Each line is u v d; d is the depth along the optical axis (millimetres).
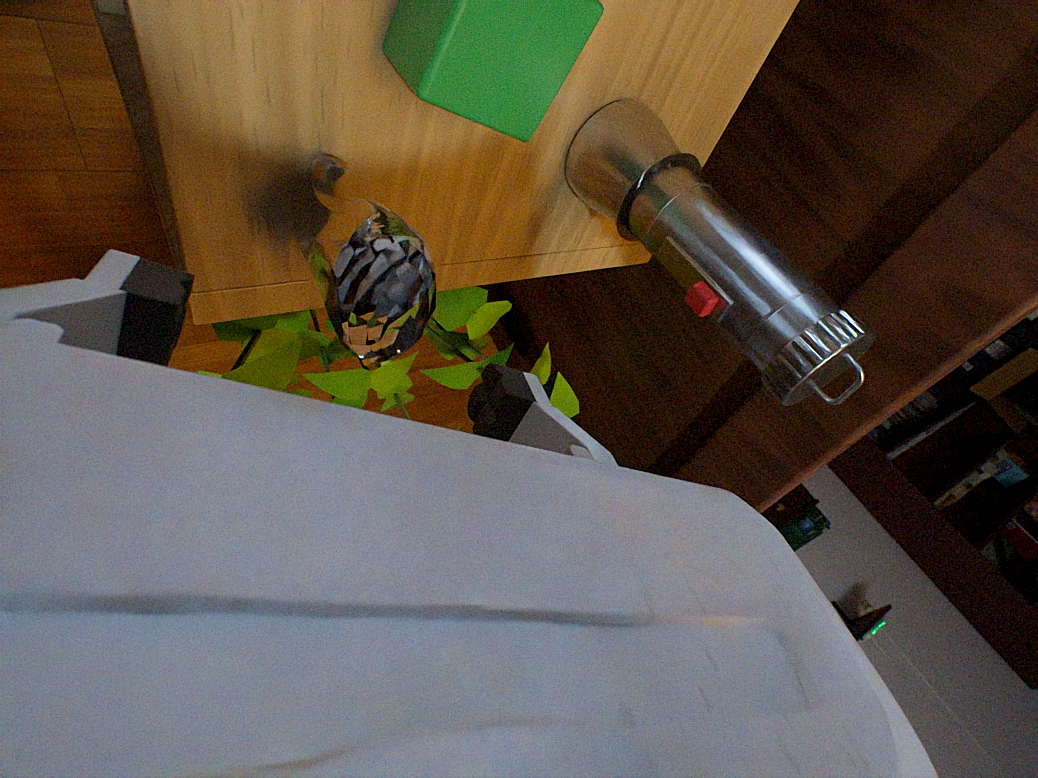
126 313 100
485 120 219
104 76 700
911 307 350
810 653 97
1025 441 3775
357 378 503
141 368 73
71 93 697
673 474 588
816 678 92
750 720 77
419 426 94
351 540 68
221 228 240
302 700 53
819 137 397
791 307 236
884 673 2614
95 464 59
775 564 117
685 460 569
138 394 69
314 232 266
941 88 330
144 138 318
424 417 1782
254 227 248
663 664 81
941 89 330
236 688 51
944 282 332
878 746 86
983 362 3656
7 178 732
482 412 147
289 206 249
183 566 55
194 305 263
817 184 403
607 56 272
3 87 662
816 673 93
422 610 66
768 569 114
